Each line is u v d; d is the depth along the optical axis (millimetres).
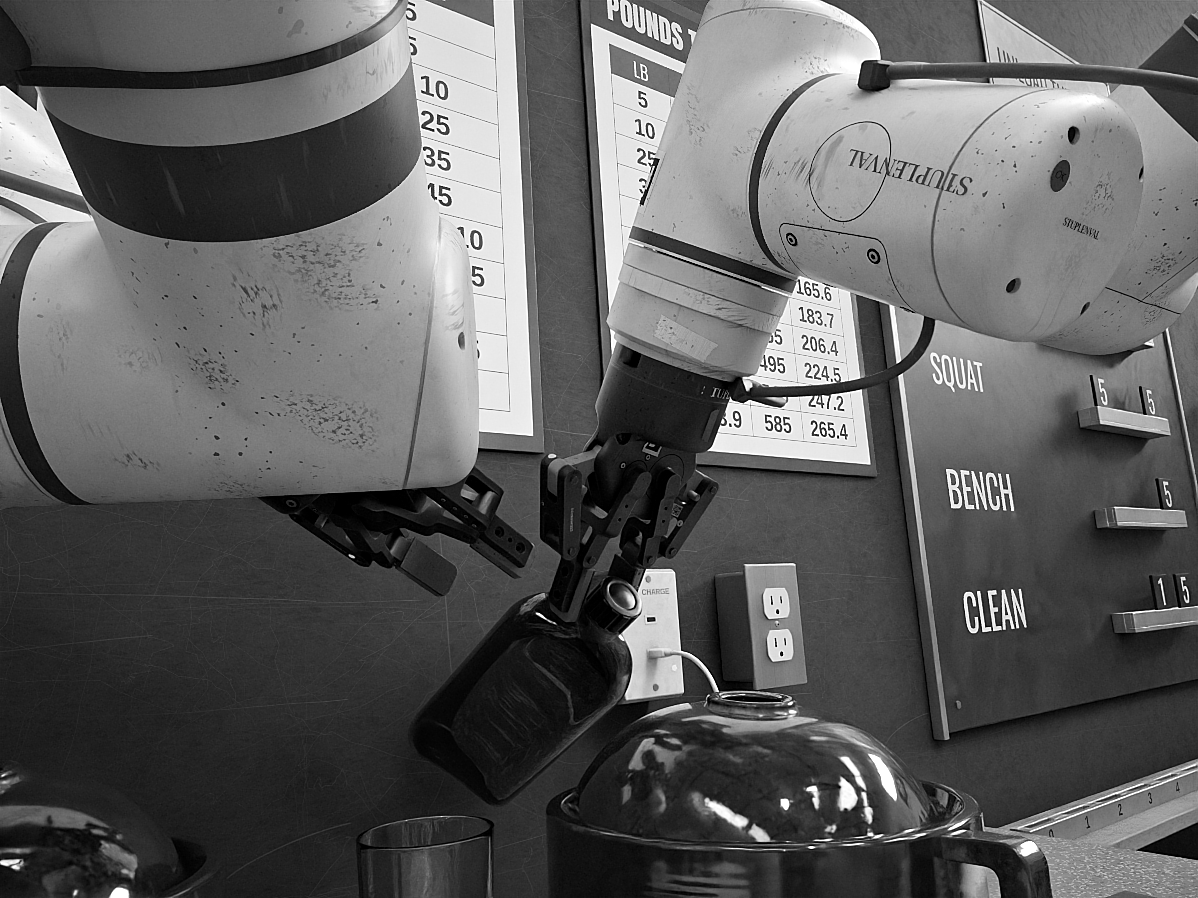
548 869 423
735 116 446
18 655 533
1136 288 453
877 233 375
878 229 374
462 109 799
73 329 273
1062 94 337
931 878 356
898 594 1049
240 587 615
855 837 354
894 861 350
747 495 929
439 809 669
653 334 486
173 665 581
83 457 285
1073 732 1221
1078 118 328
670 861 355
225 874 392
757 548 923
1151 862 772
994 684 1109
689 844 354
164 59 199
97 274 275
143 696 568
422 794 664
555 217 846
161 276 245
